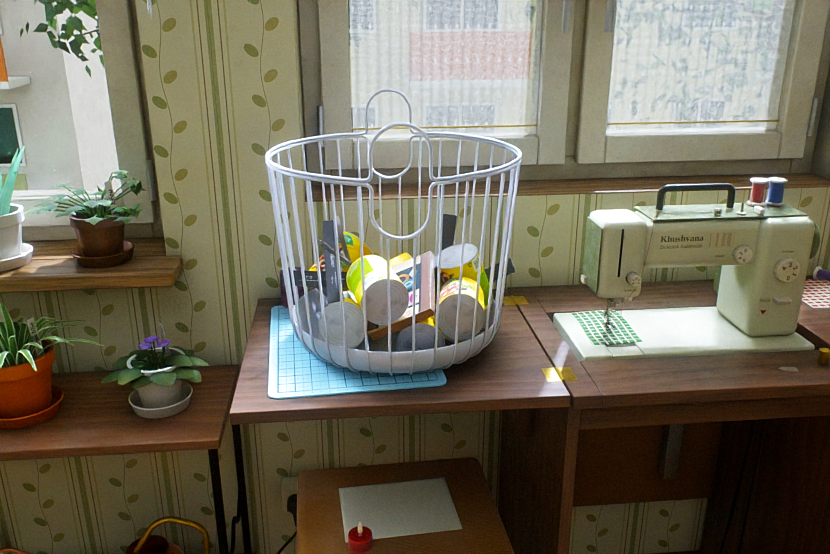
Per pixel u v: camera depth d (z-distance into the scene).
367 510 1.326
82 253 1.425
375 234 1.470
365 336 1.098
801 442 1.387
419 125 1.524
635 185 1.539
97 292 1.456
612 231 1.206
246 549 1.650
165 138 1.369
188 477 1.615
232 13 1.309
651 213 1.243
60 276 1.338
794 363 1.202
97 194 1.427
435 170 1.563
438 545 1.240
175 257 1.429
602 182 1.566
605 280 1.236
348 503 1.345
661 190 1.253
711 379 1.152
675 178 1.598
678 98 1.559
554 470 1.224
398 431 1.626
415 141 1.514
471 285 1.203
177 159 1.384
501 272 1.168
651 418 1.154
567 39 1.475
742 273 1.284
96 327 1.480
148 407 1.334
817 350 1.246
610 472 1.690
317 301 1.362
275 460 1.621
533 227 1.497
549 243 1.512
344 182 1.006
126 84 1.424
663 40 1.516
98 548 1.654
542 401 1.107
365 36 1.455
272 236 1.451
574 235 1.511
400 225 1.412
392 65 1.484
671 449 1.651
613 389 1.124
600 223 1.225
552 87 1.504
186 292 1.473
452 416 1.627
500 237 1.497
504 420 1.601
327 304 1.377
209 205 1.419
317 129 1.511
